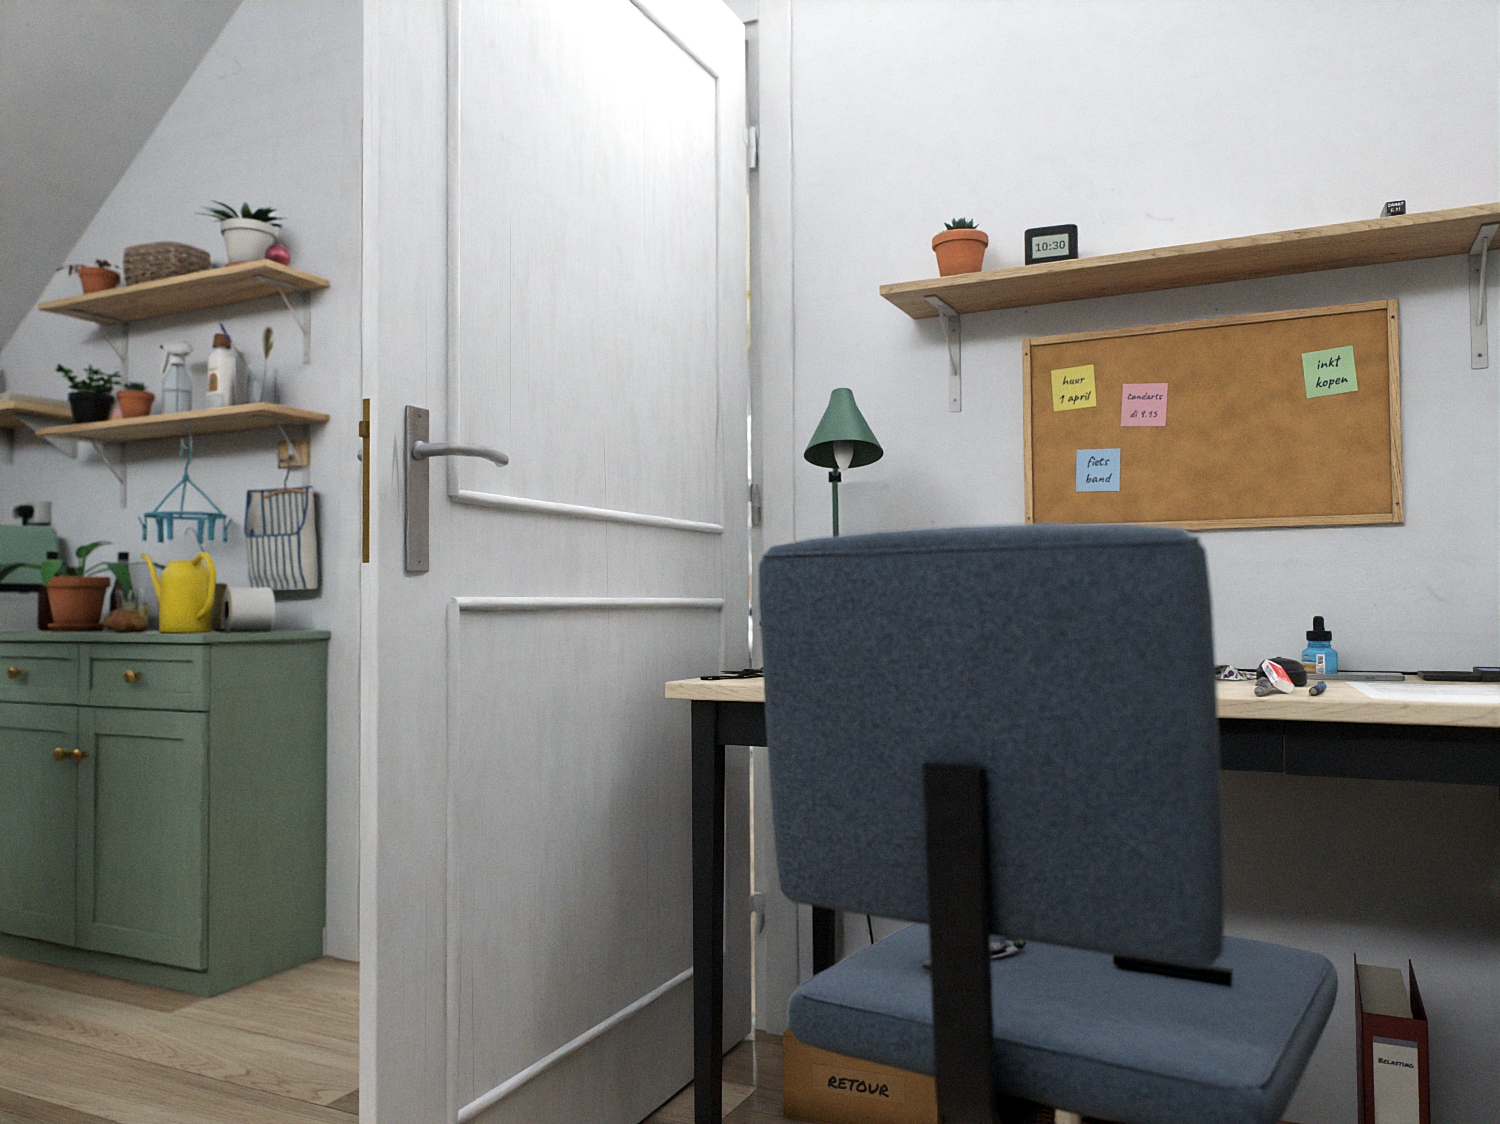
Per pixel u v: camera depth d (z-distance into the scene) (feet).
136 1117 6.363
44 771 9.138
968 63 7.154
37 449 11.138
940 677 3.191
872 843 3.358
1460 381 5.954
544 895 5.443
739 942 7.352
